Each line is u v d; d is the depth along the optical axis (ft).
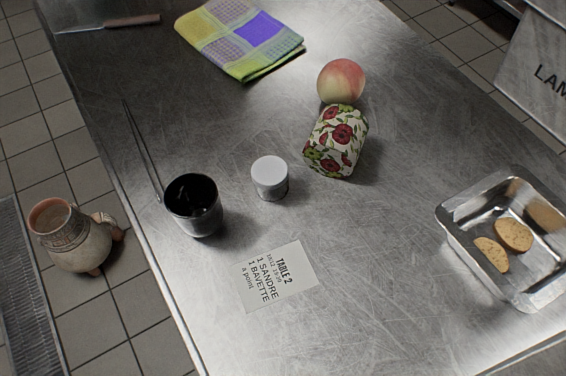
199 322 1.935
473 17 7.422
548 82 0.659
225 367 1.831
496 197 2.120
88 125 2.569
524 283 1.955
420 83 2.634
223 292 2.002
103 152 2.459
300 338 1.880
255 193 2.275
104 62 2.849
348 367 1.811
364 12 3.005
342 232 2.136
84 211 5.726
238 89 2.671
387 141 2.416
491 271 1.780
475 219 2.132
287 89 2.654
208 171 2.360
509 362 1.184
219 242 2.136
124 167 2.398
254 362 1.837
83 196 5.850
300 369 1.815
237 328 1.914
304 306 1.953
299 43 2.790
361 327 1.894
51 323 4.964
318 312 1.936
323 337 1.879
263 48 2.797
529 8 0.629
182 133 2.507
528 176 2.009
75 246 4.635
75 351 4.791
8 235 5.619
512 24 7.289
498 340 1.842
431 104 2.544
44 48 7.464
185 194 2.100
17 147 6.342
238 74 2.636
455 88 2.601
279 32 2.862
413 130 2.449
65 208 4.761
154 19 2.984
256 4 3.100
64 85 6.973
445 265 2.026
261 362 1.836
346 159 2.114
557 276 1.834
